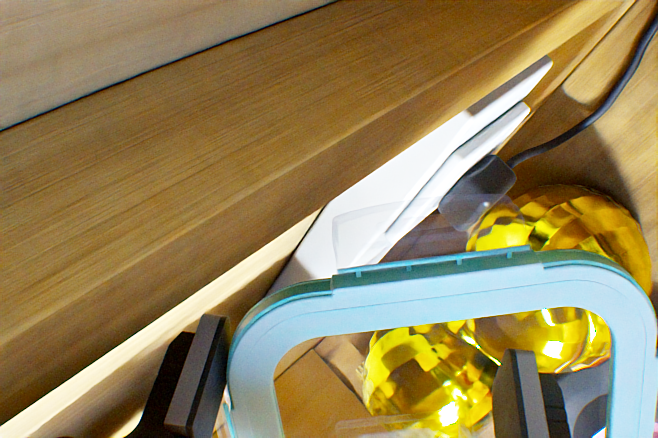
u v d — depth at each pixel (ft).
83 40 0.384
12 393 0.382
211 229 0.426
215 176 0.429
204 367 0.500
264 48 0.521
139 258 0.376
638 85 1.365
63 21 0.358
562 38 0.977
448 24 0.651
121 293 0.391
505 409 0.517
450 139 1.007
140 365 1.206
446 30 0.643
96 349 0.443
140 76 0.455
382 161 0.678
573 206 1.368
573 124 1.513
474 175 1.160
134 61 0.442
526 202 1.419
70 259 0.357
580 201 1.386
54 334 0.359
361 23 0.593
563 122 1.528
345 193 1.229
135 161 0.412
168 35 0.448
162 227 0.392
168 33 0.446
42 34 0.353
